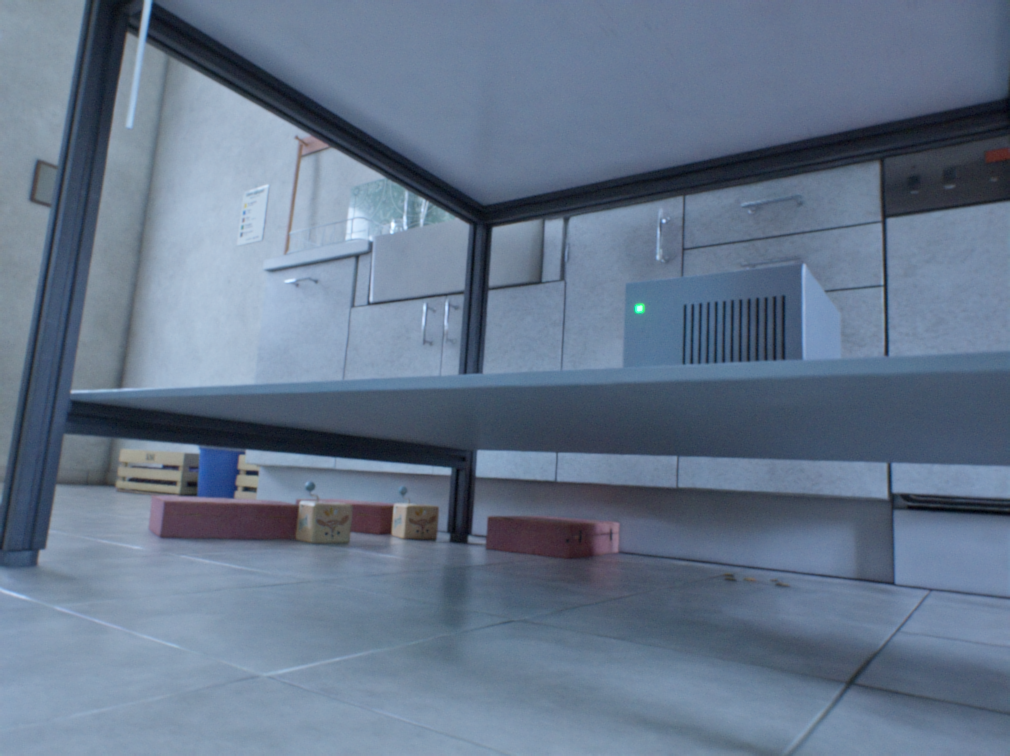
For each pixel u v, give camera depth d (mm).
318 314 2384
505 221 1816
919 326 1371
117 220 4209
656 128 1390
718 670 601
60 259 976
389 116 1409
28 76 3841
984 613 1053
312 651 580
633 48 1145
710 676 579
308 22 1131
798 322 825
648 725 447
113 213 4191
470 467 1752
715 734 438
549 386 559
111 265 4171
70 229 989
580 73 1223
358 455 1430
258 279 3584
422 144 1517
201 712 420
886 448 934
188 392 825
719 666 616
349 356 2265
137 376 4095
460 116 1391
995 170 1338
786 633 792
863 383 457
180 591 818
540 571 1233
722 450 1171
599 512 1758
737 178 1489
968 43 1081
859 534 1429
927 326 1363
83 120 1008
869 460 1190
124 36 1061
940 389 461
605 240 1799
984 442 778
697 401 592
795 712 494
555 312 1849
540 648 642
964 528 1311
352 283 2315
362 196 3231
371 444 1461
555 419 823
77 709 411
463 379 602
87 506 2184
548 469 1785
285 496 2427
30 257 3818
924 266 1383
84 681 464
